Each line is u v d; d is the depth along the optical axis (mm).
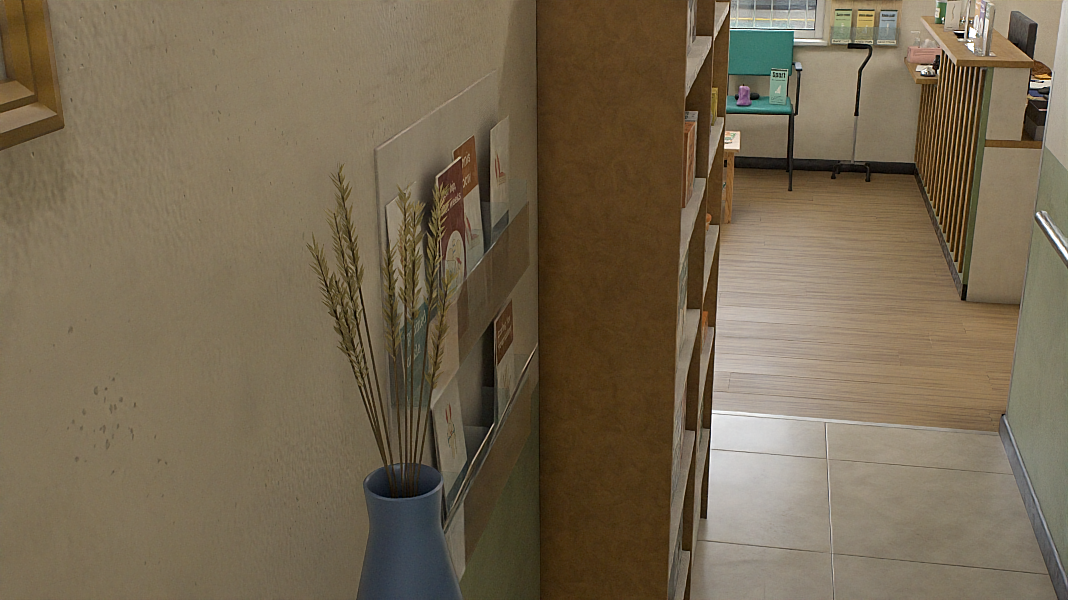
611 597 2192
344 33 1067
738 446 4102
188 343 816
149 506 778
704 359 3208
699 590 3285
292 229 980
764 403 4430
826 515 3661
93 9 680
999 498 3751
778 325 5184
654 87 1867
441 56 1372
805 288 5637
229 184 862
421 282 1305
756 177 7667
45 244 649
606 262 1979
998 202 5279
